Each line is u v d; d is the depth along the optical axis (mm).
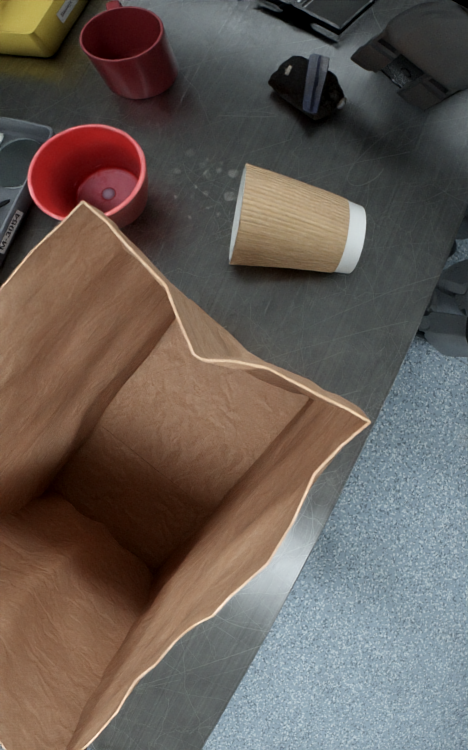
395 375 521
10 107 471
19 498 523
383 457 1386
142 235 514
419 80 319
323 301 509
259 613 638
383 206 457
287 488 302
